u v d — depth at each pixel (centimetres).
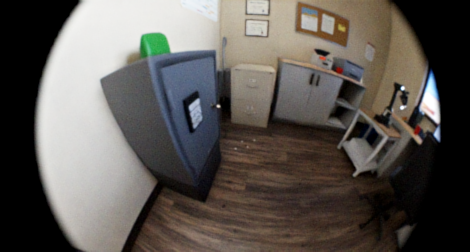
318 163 101.3
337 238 41.2
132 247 32.2
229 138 131.3
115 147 38.7
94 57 18.0
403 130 39.9
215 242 51.2
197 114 44.4
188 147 44.0
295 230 55.3
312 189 79.6
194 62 37.2
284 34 120.6
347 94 131.9
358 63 104.1
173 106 29.8
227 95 160.0
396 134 43.8
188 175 46.8
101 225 19.2
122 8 17.3
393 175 30.0
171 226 55.2
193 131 44.0
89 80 19.5
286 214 65.9
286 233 54.6
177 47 70.4
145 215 54.4
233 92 128.7
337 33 91.8
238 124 153.6
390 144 58.7
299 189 81.3
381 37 52.8
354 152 90.6
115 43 25.2
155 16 38.8
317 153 112.5
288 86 122.1
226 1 102.2
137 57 41.5
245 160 107.2
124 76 21.9
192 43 86.7
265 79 112.2
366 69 102.3
